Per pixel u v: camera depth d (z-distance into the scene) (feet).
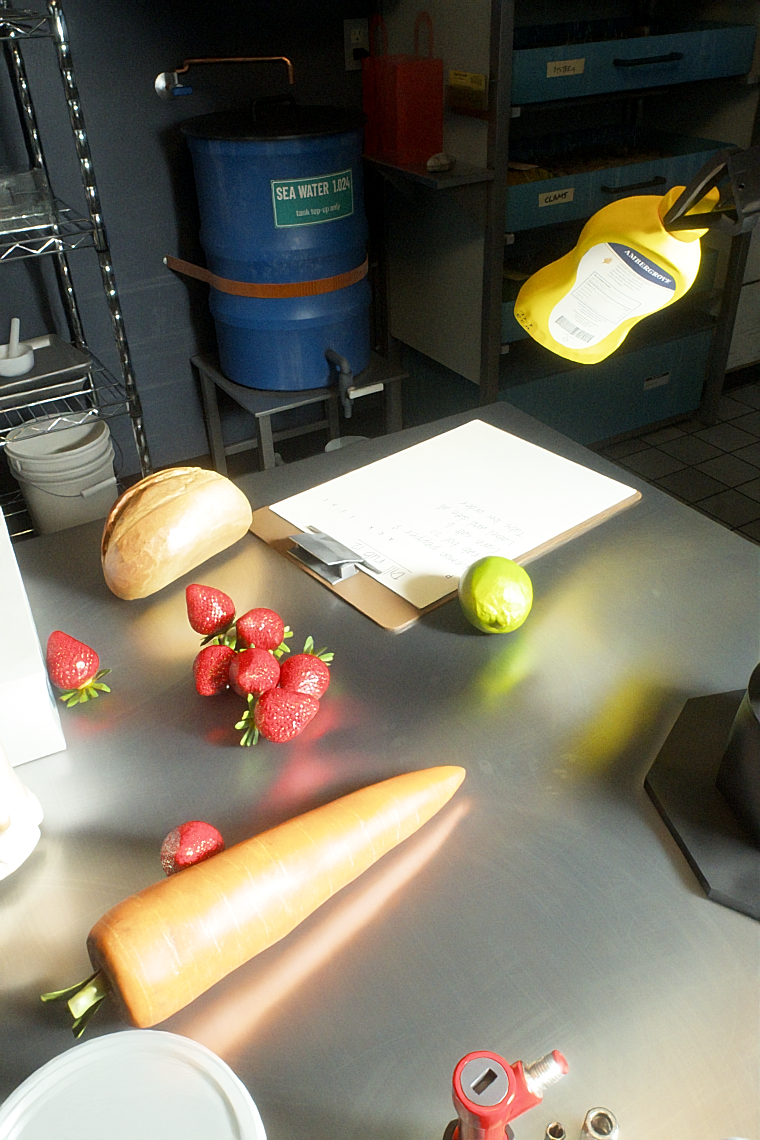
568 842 1.818
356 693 2.193
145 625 2.437
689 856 1.757
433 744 2.048
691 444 9.350
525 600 2.267
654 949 1.623
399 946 1.643
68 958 1.644
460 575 2.550
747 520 8.138
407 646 2.331
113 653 2.345
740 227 1.991
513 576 2.268
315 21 7.415
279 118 6.816
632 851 1.796
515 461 3.083
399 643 2.342
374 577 2.555
